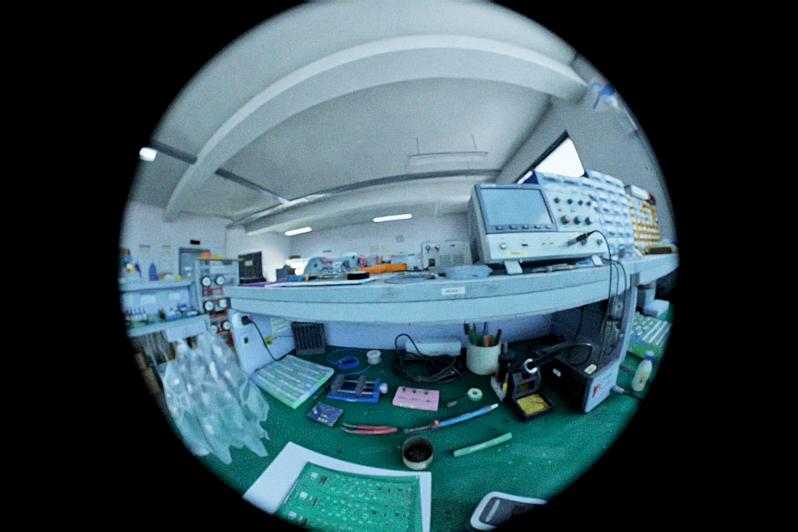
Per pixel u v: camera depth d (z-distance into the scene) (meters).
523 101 1.087
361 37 0.548
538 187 0.285
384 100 1.338
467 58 0.593
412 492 0.106
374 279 0.418
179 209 1.558
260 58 0.418
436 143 2.144
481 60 0.582
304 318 0.299
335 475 0.130
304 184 2.963
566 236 0.251
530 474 0.079
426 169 2.905
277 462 0.122
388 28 0.480
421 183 3.482
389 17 0.366
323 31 0.404
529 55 0.405
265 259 5.400
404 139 2.051
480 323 0.576
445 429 0.238
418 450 0.192
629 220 0.303
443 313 0.256
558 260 0.292
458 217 5.761
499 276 0.280
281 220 4.138
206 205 2.433
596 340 0.282
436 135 1.964
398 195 3.587
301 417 0.259
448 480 0.122
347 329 0.661
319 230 6.665
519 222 0.282
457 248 0.716
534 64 0.433
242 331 0.384
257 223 4.334
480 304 0.247
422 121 1.695
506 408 0.254
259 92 0.788
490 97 1.176
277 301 0.311
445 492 0.099
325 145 1.973
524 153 1.918
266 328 0.487
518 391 0.262
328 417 0.268
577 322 0.386
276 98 0.773
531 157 1.785
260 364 0.420
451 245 0.719
